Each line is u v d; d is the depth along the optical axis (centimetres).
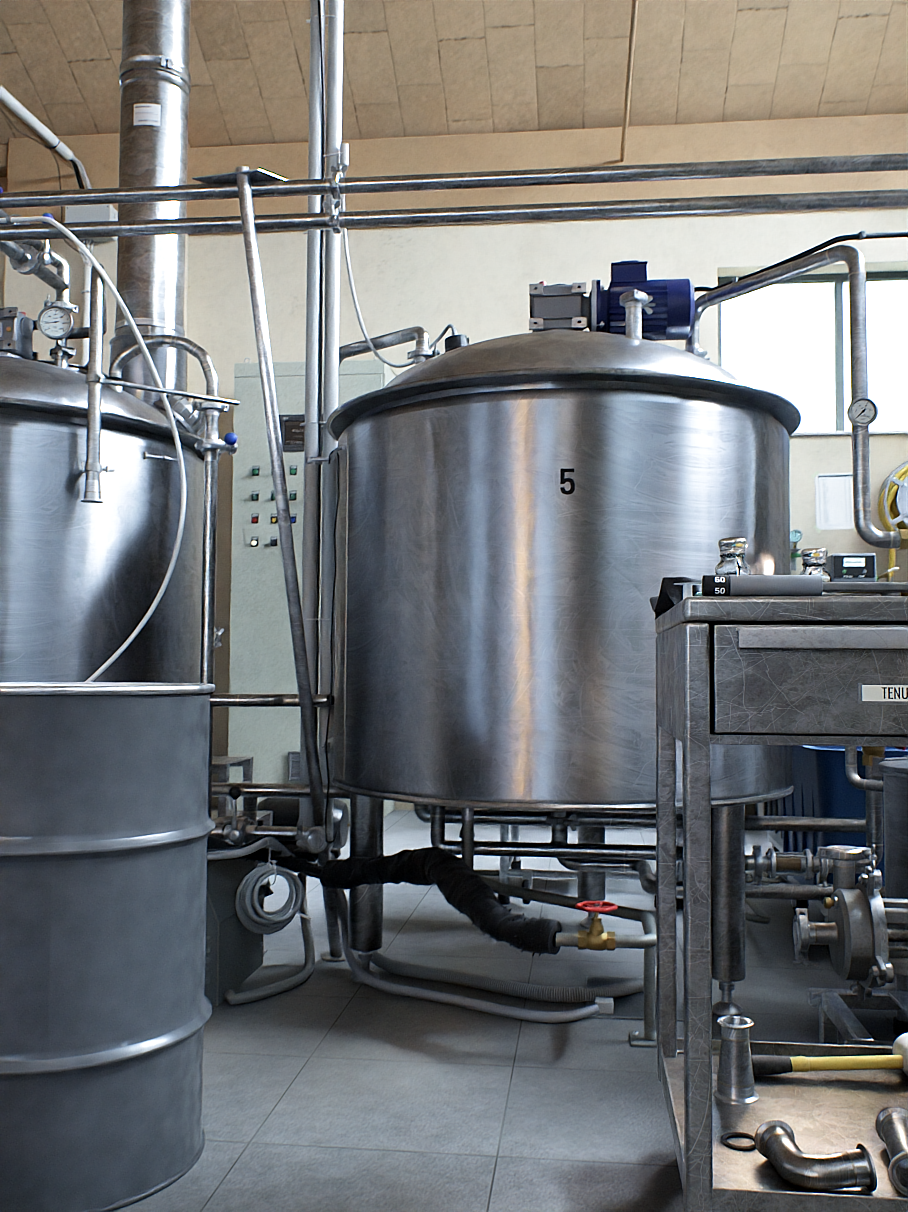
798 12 548.5
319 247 313.2
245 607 573.9
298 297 626.4
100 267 263.8
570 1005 253.0
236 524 576.8
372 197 621.1
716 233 602.1
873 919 188.6
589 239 609.7
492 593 234.8
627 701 231.1
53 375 279.1
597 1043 227.3
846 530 586.2
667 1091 155.7
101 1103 155.7
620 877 358.6
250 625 573.1
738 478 245.1
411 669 243.6
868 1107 153.7
